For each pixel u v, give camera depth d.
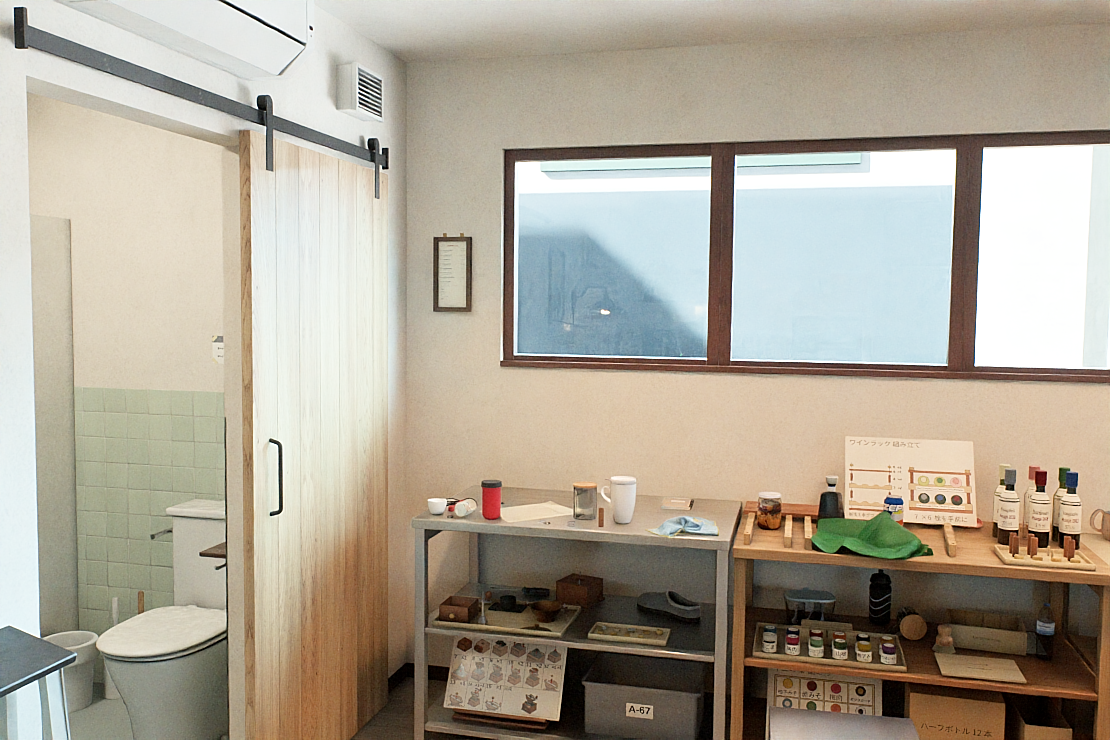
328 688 3.236
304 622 3.065
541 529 3.153
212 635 3.211
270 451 2.839
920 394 3.445
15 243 1.965
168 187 3.699
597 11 3.160
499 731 3.280
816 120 3.477
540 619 3.355
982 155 3.375
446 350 3.883
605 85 3.659
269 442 2.833
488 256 3.815
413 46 3.615
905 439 3.395
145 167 3.719
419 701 3.323
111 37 2.220
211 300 3.683
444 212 3.850
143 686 3.096
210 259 3.673
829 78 3.457
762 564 3.621
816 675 3.198
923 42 3.373
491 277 3.817
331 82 3.248
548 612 3.326
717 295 3.632
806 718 2.434
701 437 3.649
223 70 2.636
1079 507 3.002
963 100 3.352
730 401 3.614
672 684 3.470
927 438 3.449
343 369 3.279
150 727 3.172
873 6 3.080
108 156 3.757
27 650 1.892
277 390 2.869
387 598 3.686
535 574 3.847
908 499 3.307
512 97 3.752
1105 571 2.771
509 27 3.353
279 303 2.866
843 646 3.011
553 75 3.706
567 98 3.698
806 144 3.519
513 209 3.809
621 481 3.182
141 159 3.721
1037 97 3.294
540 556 3.837
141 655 3.038
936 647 3.124
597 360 3.762
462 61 3.793
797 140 3.527
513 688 3.393
